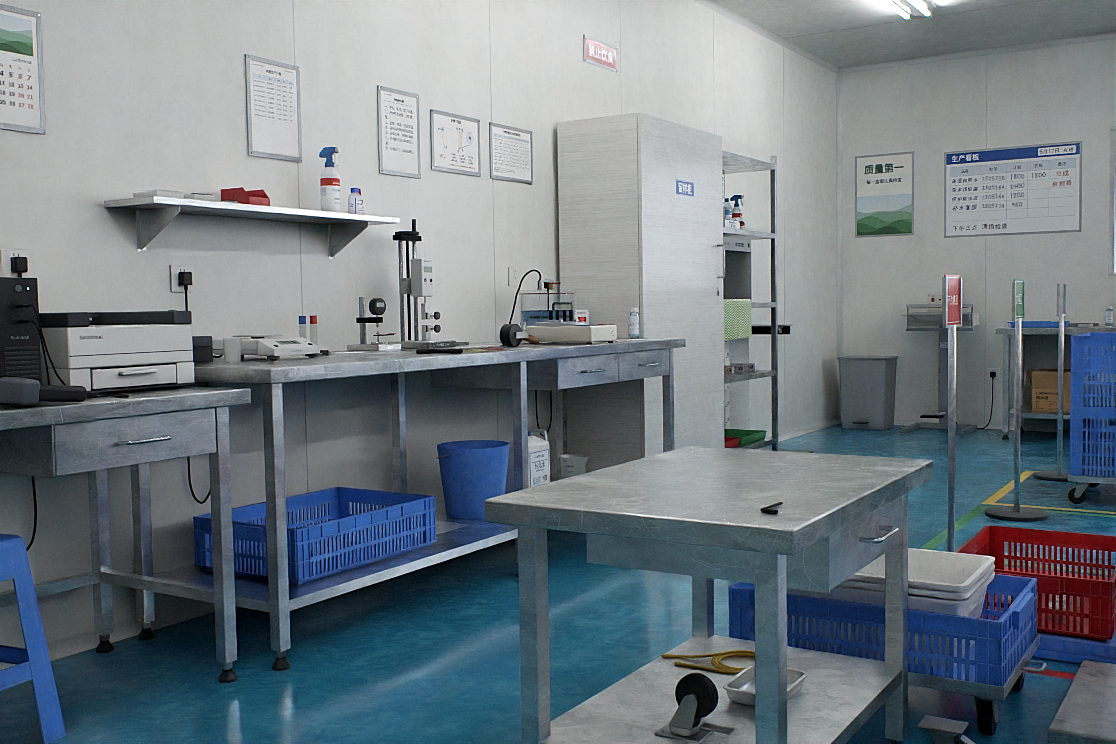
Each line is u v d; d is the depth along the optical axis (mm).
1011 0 6714
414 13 4353
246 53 3643
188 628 3341
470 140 4663
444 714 2598
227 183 3586
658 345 4634
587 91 5466
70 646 3131
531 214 5070
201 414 2758
